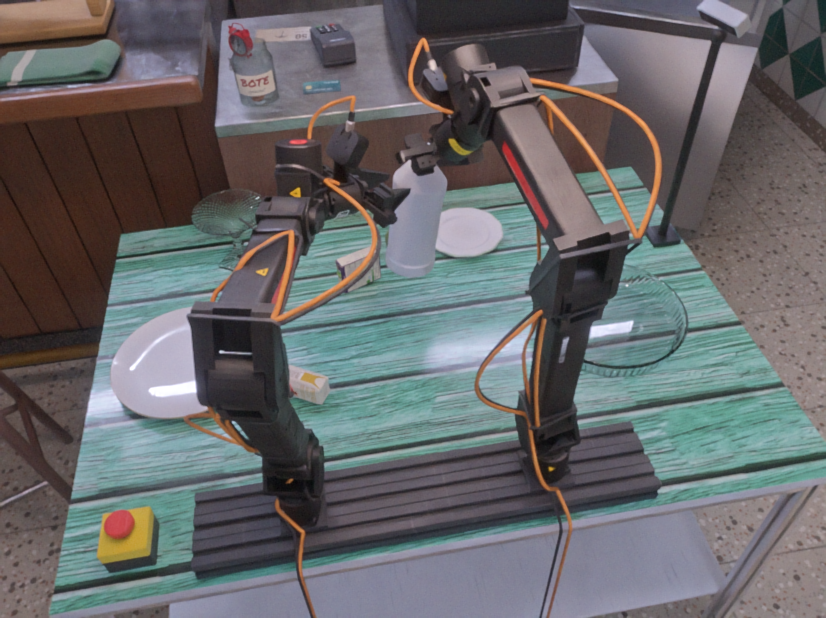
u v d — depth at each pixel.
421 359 1.293
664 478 1.102
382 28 1.817
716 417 1.179
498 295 1.404
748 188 2.845
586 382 1.241
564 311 0.798
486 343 1.315
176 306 1.417
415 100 1.551
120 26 1.644
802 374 2.173
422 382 1.255
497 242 1.494
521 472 1.081
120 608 1.011
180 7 1.709
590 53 1.674
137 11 1.702
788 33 3.130
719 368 1.252
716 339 1.300
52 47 1.577
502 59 1.576
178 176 1.916
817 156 2.982
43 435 2.122
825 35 2.908
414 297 1.409
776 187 2.843
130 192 1.928
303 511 0.990
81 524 1.086
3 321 2.179
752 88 3.400
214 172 1.924
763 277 2.480
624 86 2.195
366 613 1.485
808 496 1.166
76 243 2.018
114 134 1.803
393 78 1.626
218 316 0.693
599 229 0.748
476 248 1.486
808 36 3.008
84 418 2.161
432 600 1.499
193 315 0.698
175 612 1.503
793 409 1.184
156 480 1.135
